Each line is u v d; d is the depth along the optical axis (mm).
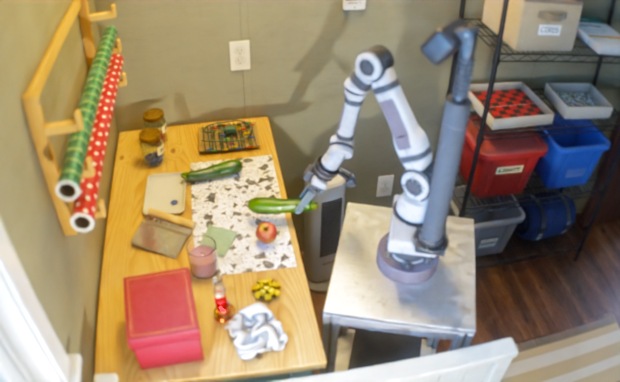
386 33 1969
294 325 1368
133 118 2002
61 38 1227
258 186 1779
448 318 1367
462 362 1278
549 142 2144
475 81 2171
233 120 1998
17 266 841
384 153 2327
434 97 2188
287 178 2318
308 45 1949
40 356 929
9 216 862
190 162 1874
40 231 1026
